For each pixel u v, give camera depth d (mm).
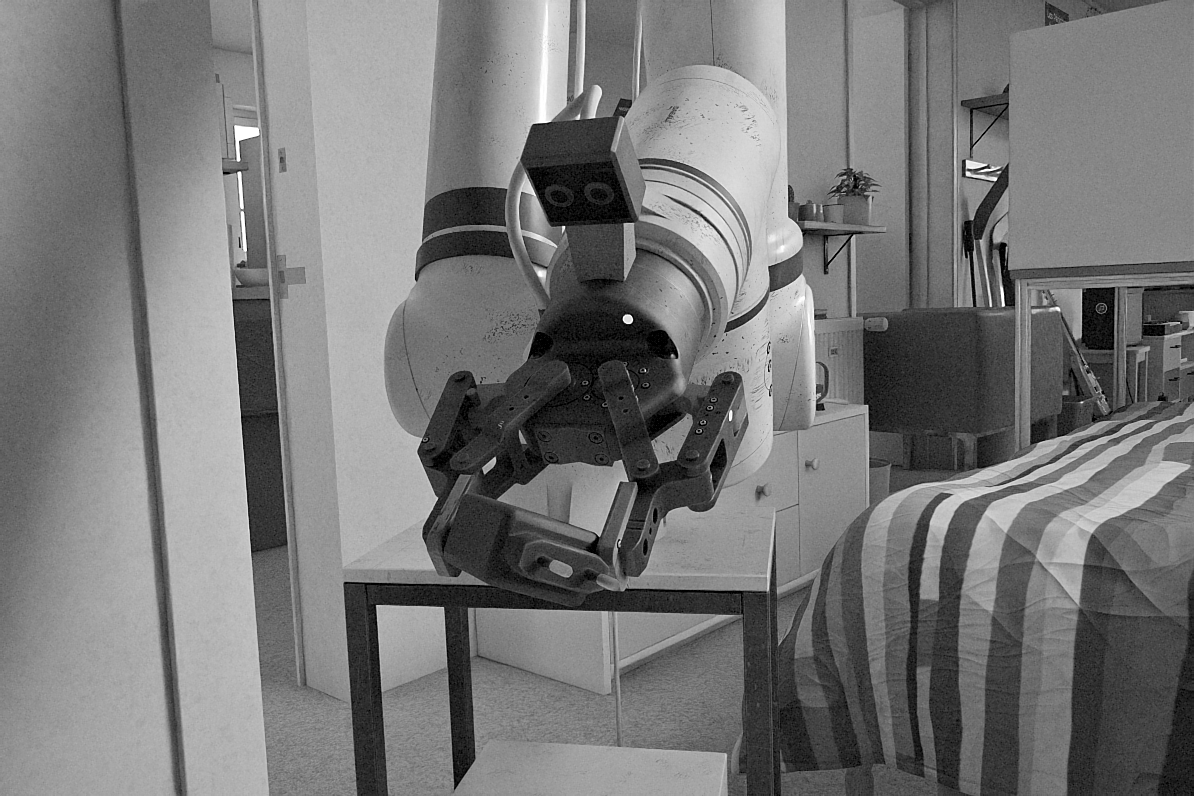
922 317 3540
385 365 636
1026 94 2640
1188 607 1013
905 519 1247
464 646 1294
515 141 660
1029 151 2649
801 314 974
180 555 818
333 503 1995
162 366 801
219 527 843
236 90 6031
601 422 404
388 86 2035
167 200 799
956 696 1141
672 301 443
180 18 801
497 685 2094
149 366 796
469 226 643
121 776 799
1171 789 993
